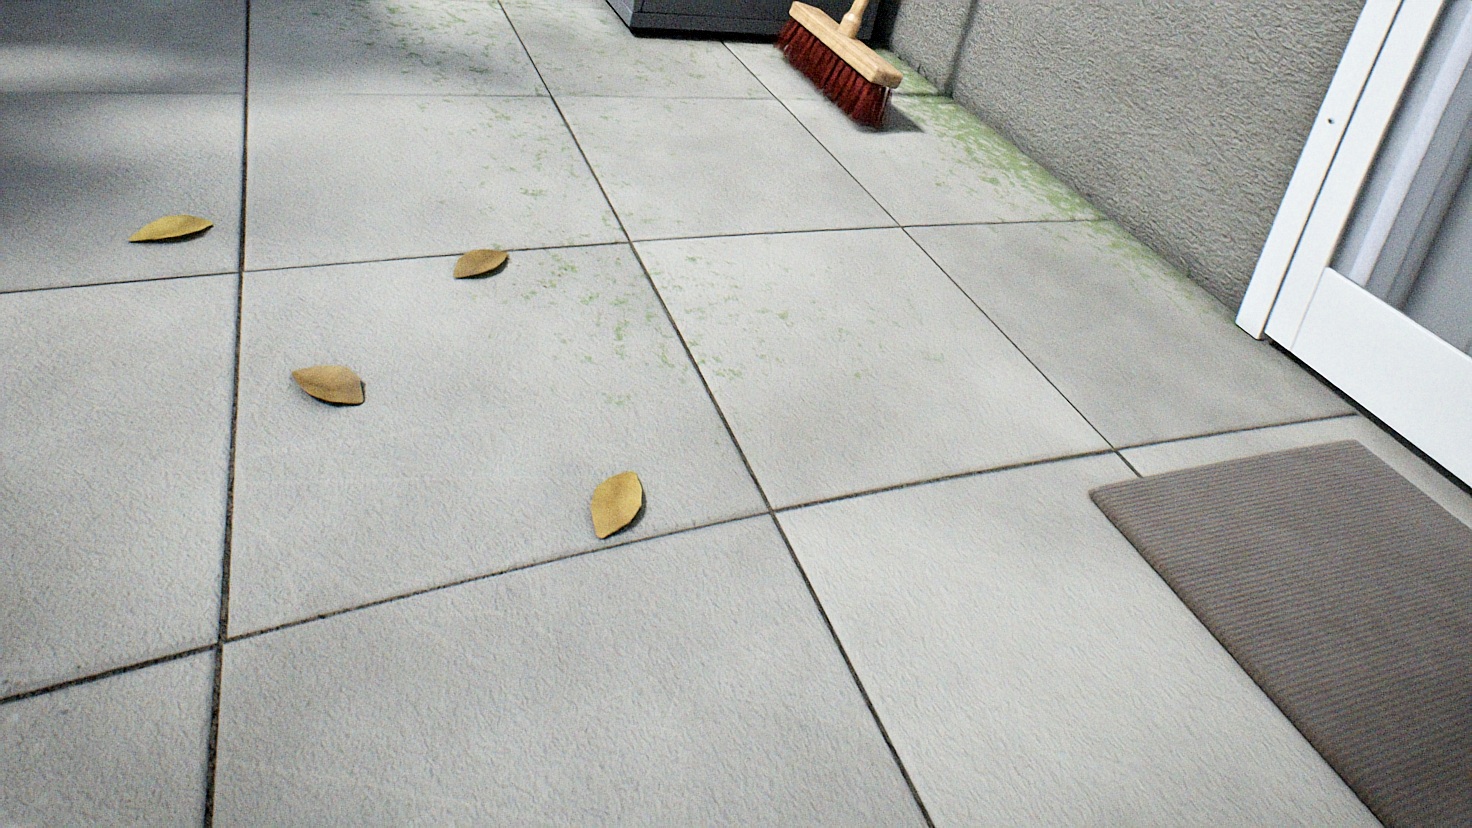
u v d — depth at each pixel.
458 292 1.048
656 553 0.805
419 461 0.841
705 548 0.820
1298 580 0.943
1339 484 1.088
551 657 0.713
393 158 1.268
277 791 0.612
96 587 0.701
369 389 0.902
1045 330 1.232
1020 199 1.567
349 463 0.827
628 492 0.848
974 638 0.805
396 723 0.656
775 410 0.984
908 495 0.924
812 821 0.657
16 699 0.637
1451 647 0.919
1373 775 0.783
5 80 1.267
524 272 1.103
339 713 0.655
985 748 0.728
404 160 1.269
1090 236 1.503
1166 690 0.810
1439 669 0.893
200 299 0.968
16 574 0.701
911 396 1.053
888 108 1.802
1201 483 1.031
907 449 0.978
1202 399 1.181
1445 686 0.878
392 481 0.818
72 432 0.809
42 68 1.310
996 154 1.716
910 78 1.986
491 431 0.884
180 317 0.942
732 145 1.510
